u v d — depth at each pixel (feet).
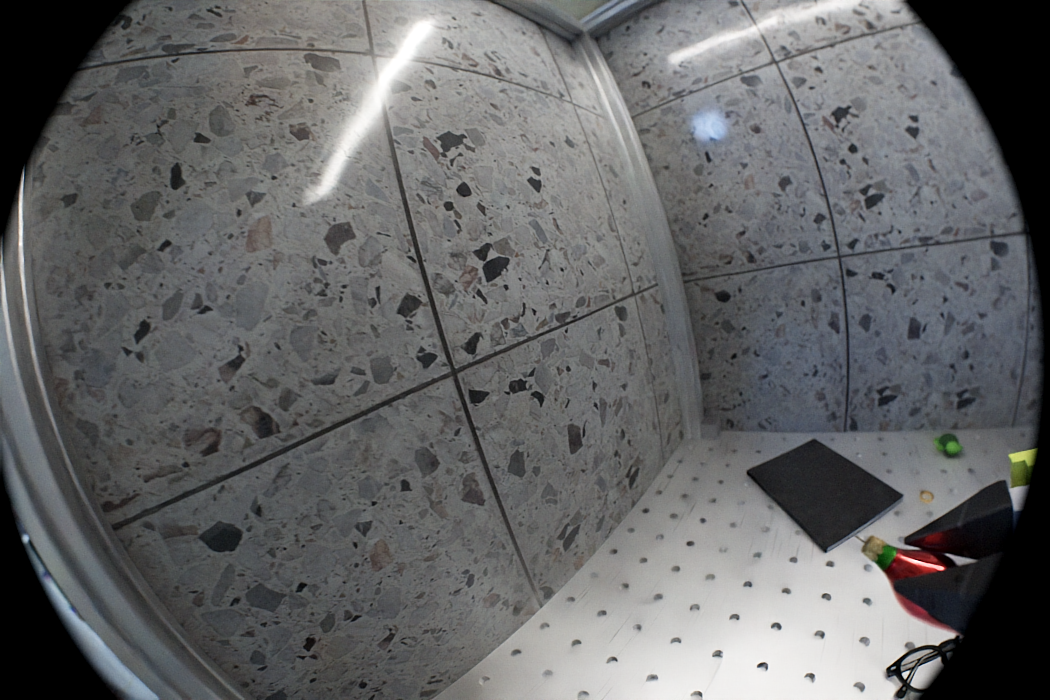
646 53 1.559
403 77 0.909
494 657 0.999
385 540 0.830
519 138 1.288
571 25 1.555
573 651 0.956
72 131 0.243
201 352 0.554
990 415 0.694
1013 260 0.479
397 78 0.893
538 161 1.359
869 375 1.300
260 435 0.642
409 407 0.925
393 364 0.901
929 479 0.799
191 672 0.313
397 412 0.899
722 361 2.027
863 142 0.945
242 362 0.625
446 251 1.032
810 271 1.439
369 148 0.847
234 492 0.577
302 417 0.720
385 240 0.893
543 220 1.349
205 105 0.491
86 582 0.226
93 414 0.352
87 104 0.251
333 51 0.722
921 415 1.062
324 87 0.724
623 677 0.784
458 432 1.028
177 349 0.512
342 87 0.764
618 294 1.704
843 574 0.740
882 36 0.579
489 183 1.163
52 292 0.278
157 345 0.477
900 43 0.528
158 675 0.258
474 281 1.100
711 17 1.167
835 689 0.399
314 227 0.750
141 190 0.417
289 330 0.710
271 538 0.620
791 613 0.732
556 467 1.317
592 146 1.692
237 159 0.585
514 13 1.348
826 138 1.089
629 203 1.910
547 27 1.557
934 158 0.678
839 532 0.898
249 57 0.542
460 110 1.080
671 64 1.496
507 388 1.170
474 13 1.140
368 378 0.849
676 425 2.167
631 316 1.782
